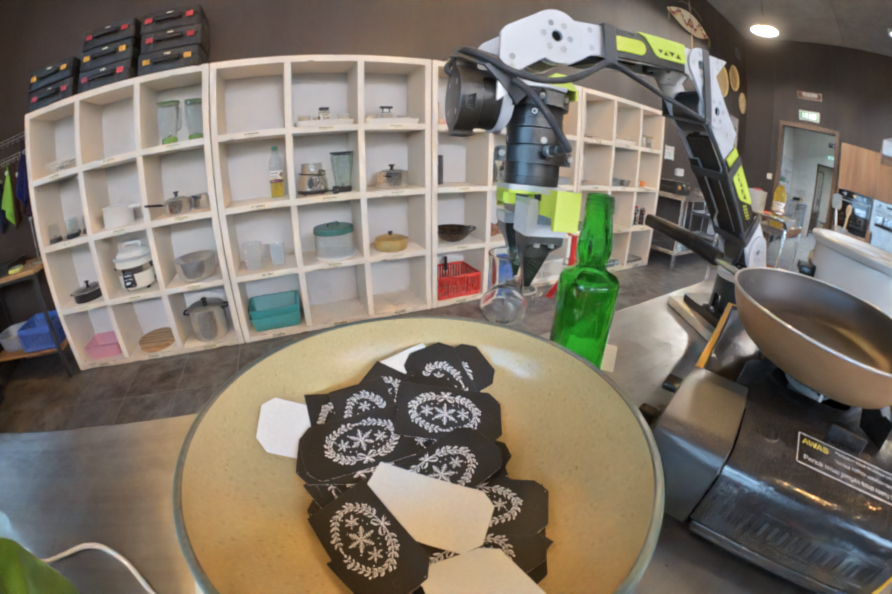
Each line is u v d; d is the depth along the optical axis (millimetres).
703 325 493
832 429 146
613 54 275
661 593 158
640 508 157
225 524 159
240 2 1462
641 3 2631
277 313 2007
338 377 318
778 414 188
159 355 1702
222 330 1907
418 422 273
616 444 218
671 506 201
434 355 329
